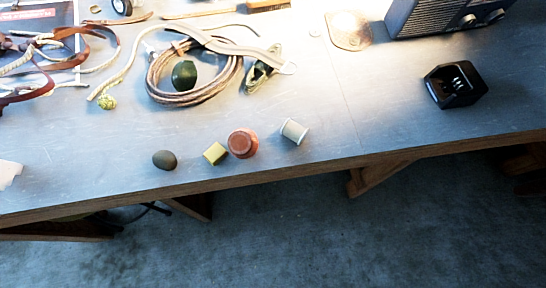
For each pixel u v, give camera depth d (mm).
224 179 607
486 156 1585
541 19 744
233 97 678
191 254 1400
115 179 593
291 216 1466
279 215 1471
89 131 647
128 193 585
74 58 745
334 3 813
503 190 1500
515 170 1481
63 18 809
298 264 1364
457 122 628
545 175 1182
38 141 639
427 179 1535
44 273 1394
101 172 601
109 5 834
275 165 595
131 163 608
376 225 1435
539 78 669
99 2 840
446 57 709
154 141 630
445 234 1410
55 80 713
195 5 828
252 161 601
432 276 1332
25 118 667
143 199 723
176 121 652
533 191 1109
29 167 612
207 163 602
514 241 1396
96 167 606
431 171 1555
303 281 1331
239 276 1349
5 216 586
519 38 723
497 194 1493
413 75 689
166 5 831
